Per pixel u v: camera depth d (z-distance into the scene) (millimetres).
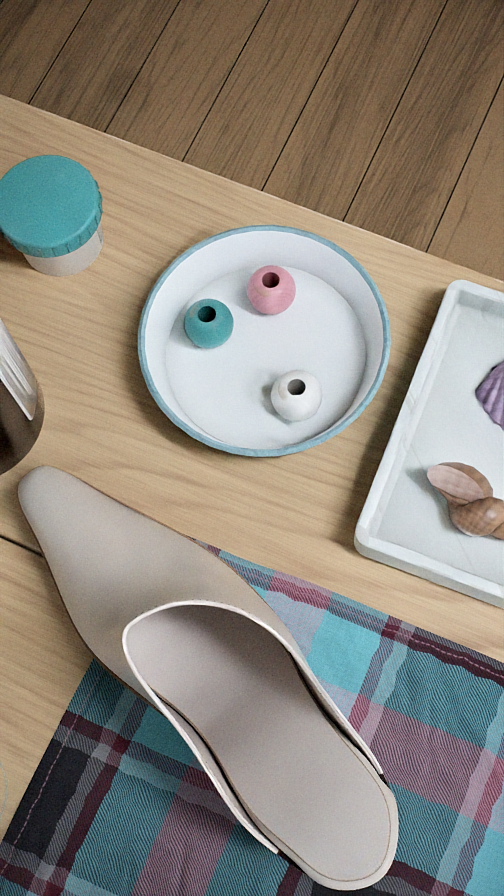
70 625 556
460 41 1593
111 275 622
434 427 583
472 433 582
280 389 570
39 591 562
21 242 579
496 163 1524
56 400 597
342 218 1498
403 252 625
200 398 592
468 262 1473
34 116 658
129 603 479
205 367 598
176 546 522
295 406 568
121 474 583
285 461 584
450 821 522
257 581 562
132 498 578
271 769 465
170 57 1589
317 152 1533
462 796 526
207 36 1600
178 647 538
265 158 1530
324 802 447
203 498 578
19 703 543
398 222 1495
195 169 645
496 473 575
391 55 1586
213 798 527
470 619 555
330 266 604
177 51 1592
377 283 619
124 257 626
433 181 1516
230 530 572
